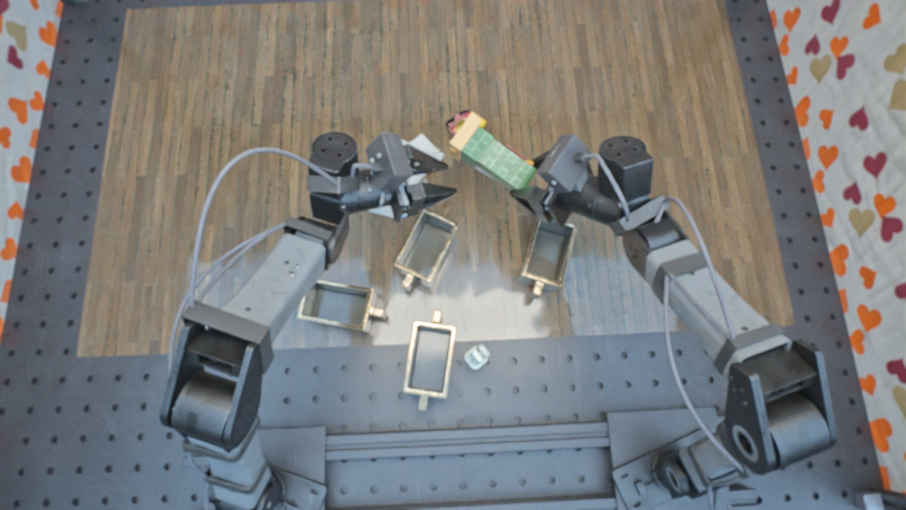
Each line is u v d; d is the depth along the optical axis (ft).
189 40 3.697
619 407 3.068
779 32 3.731
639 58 3.699
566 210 2.618
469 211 3.378
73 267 3.252
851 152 3.124
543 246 3.252
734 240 3.347
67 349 3.144
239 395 1.705
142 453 2.968
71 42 3.687
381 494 2.928
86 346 3.120
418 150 2.620
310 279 2.154
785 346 1.731
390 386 3.085
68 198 3.373
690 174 3.466
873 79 2.937
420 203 2.560
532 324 3.189
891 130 2.834
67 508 2.885
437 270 3.155
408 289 3.079
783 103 3.622
